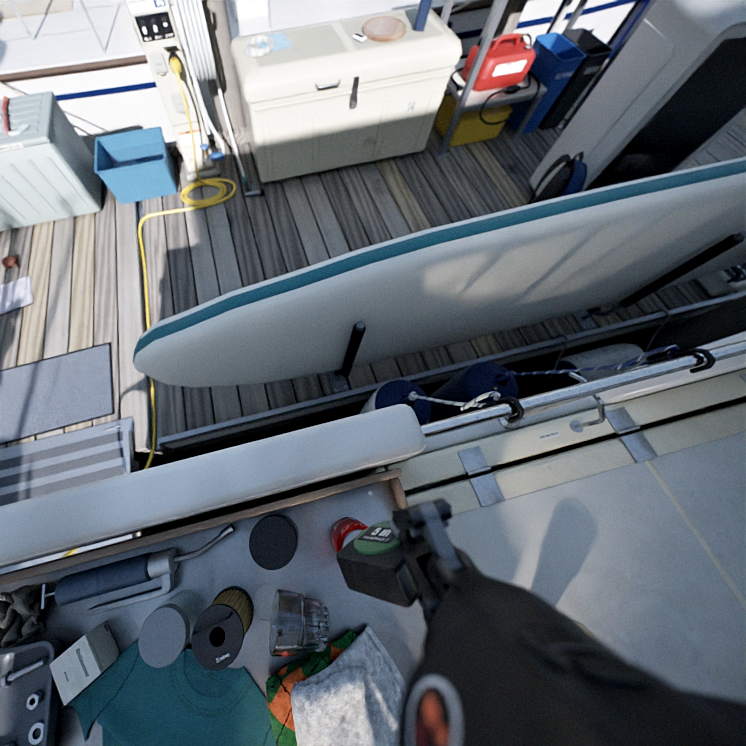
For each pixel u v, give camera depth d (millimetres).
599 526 676
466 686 76
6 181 1730
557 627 108
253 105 1639
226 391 1529
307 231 1921
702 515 678
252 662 451
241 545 510
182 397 1525
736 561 644
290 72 1557
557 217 806
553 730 59
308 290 817
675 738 66
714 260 1280
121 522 348
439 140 2220
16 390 1561
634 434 747
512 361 1655
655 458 727
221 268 1830
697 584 631
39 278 1846
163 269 1842
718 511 680
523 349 1510
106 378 1571
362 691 377
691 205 863
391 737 386
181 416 1486
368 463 369
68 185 1828
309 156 1965
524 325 1486
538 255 892
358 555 253
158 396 1530
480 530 681
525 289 1078
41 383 1572
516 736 61
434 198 1998
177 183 2133
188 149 1978
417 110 1871
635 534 668
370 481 486
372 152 2046
